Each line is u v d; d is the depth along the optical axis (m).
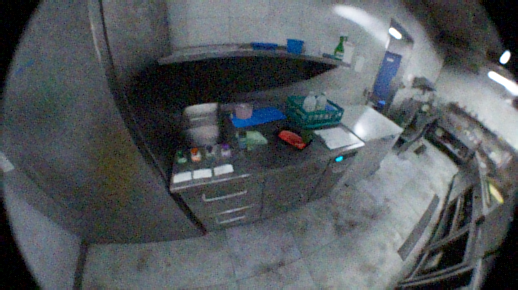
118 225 0.591
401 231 1.040
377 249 0.953
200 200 0.702
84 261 0.544
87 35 0.139
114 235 0.655
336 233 1.150
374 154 1.204
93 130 0.274
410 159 2.045
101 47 0.185
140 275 0.695
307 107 0.962
